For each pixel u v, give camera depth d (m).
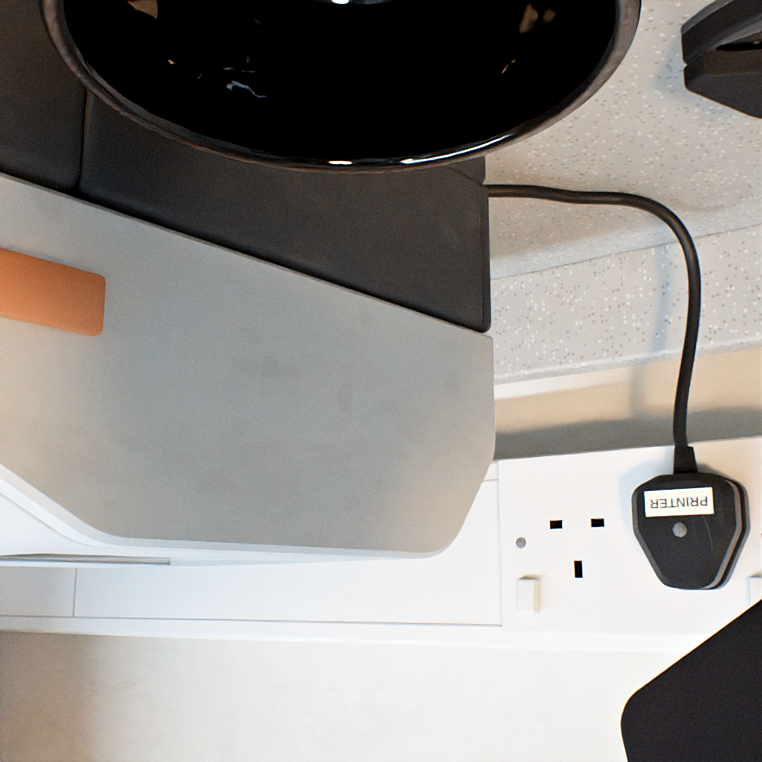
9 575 0.760
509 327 0.563
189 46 0.242
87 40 0.207
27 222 0.235
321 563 0.584
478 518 0.527
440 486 0.342
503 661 0.553
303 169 0.259
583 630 0.472
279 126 0.256
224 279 0.280
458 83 0.252
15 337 0.228
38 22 0.245
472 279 0.374
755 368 0.499
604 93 0.362
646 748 0.090
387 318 0.332
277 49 0.258
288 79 0.258
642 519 0.439
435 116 0.254
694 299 0.456
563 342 0.541
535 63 0.234
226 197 0.284
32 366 0.231
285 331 0.295
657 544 0.433
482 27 0.250
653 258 0.519
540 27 0.233
